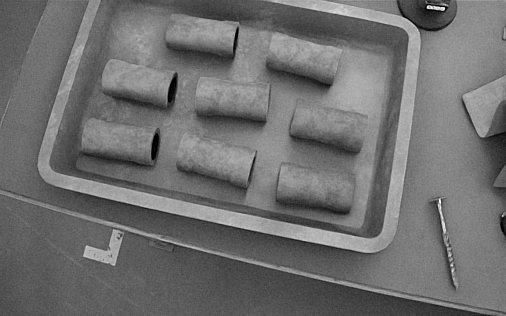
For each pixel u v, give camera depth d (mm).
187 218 546
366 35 576
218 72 583
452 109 568
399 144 519
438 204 531
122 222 546
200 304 1315
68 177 518
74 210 551
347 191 506
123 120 572
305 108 528
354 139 523
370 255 532
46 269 1344
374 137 560
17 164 565
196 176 555
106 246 1357
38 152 568
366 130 563
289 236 499
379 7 602
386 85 574
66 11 611
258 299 1315
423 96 573
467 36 590
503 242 530
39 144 570
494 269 523
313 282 1322
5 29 1529
